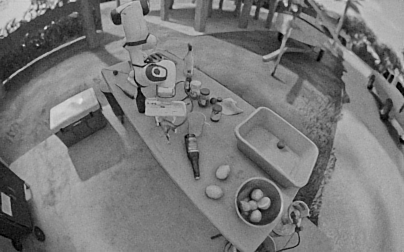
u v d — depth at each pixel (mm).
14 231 381
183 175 707
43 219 811
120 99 1026
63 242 748
